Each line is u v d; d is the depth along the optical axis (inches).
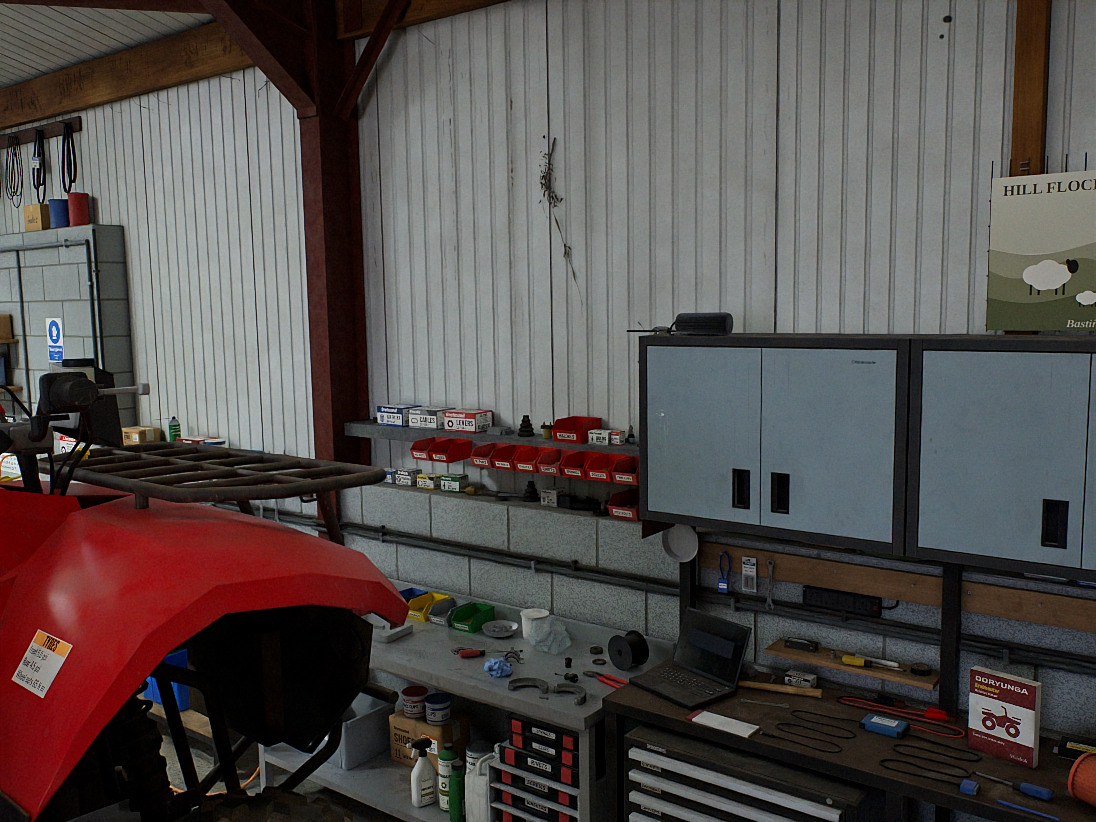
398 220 180.27
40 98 248.59
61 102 242.65
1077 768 96.20
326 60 180.25
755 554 134.05
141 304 234.97
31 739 47.42
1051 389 97.14
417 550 175.27
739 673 125.19
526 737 135.74
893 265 127.36
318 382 184.07
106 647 47.99
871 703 121.61
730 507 120.04
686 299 145.95
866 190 128.33
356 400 190.89
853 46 127.31
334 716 72.32
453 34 167.97
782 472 115.42
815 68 130.62
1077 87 112.54
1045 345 97.02
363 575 58.09
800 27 131.46
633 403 153.76
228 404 218.34
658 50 144.42
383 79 178.81
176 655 201.22
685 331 123.19
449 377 176.67
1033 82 112.65
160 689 75.77
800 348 112.84
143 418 239.74
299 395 202.76
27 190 262.60
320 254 179.95
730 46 137.56
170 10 179.52
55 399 53.38
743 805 110.82
